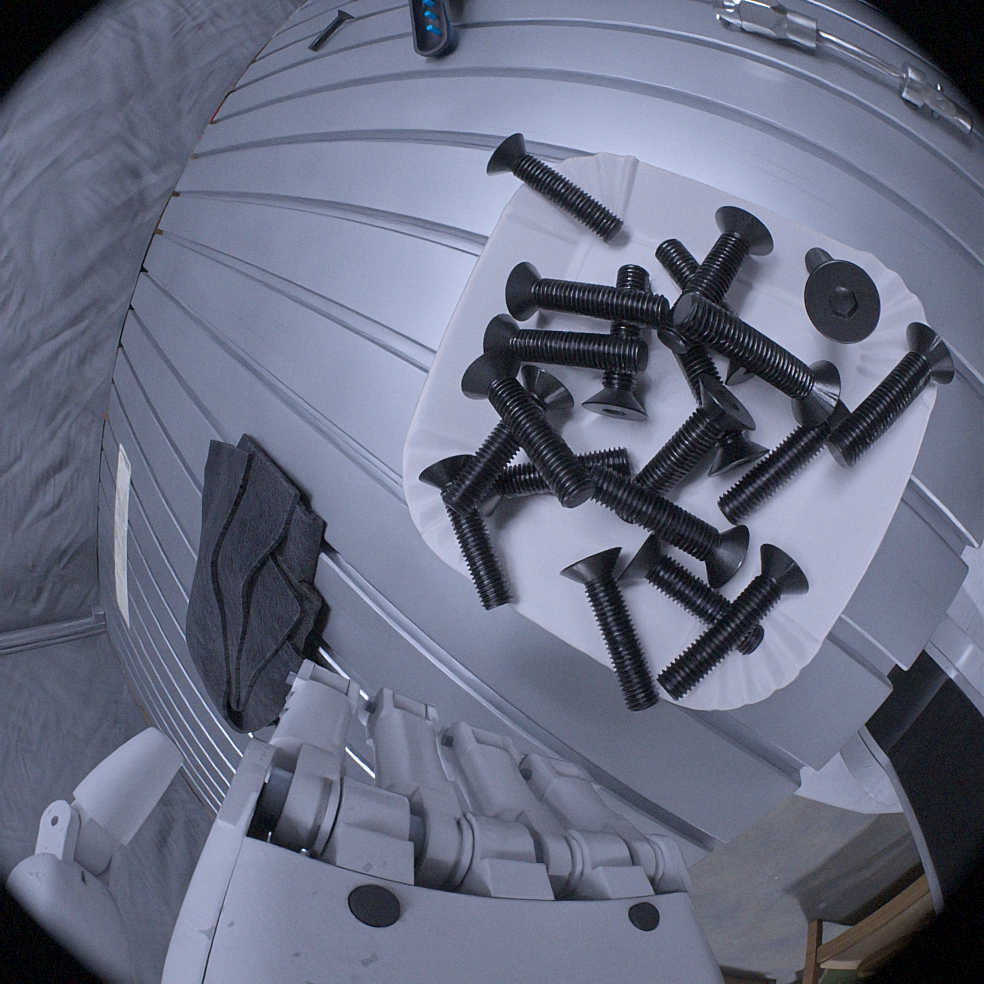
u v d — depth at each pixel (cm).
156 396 35.5
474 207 17.5
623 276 13.7
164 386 34.3
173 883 30.0
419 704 9.7
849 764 27.8
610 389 13.8
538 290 14.2
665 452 13.0
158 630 40.2
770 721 12.9
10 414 32.9
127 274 40.6
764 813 12.6
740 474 13.5
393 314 20.0
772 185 11.3
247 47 29.0
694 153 12.6
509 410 13.6
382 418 20.6
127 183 31.5
